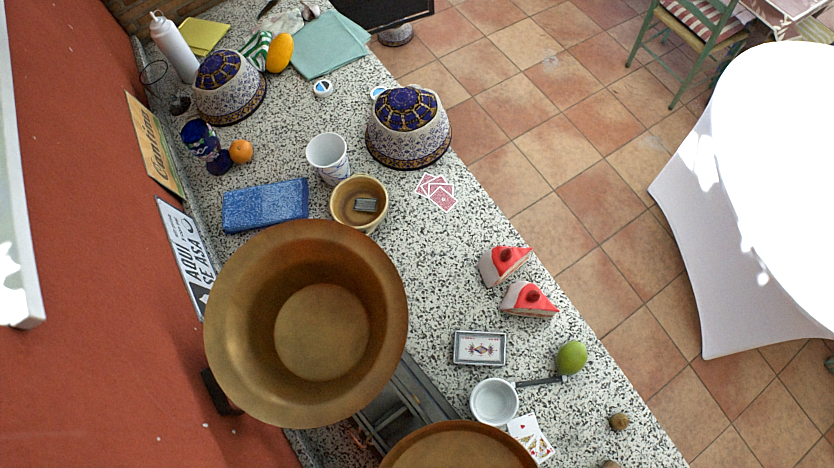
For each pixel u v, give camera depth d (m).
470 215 0.988
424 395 0.781
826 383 1.597
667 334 1.742
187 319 0.669
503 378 0.849
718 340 1.560
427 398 0.778
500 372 0.854
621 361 1.711
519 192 2.028
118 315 0.474
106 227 0.556
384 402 0.778
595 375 0.841
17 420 0.264
